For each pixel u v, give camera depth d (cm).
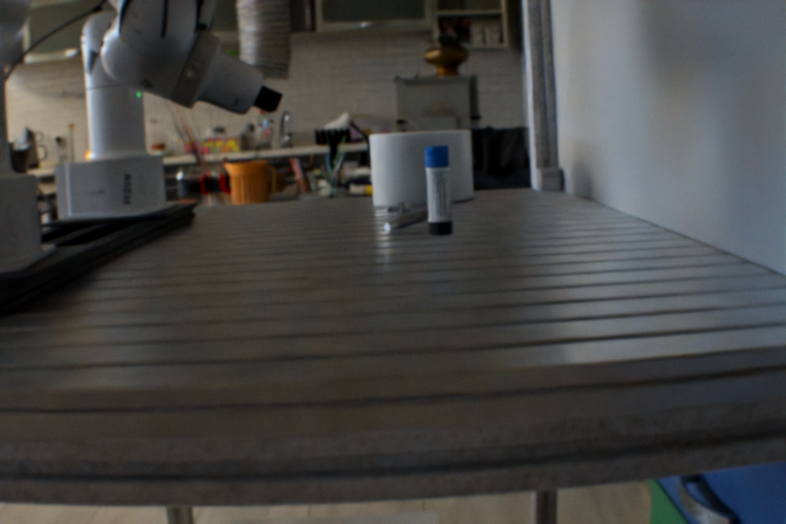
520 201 120.7
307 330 49.9
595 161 113.2
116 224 106.4
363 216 111.7
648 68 86.0
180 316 55.6
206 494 41.4
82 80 560.0
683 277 58.9
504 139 349.6
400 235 90.5
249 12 338.8
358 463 42.1
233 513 219.1
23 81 559.0
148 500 41.4
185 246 92.0
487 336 46.2
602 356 40.7
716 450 41.3
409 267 70.0
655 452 41.3
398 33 559.2
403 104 447.2
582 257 70.0
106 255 83.3
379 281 64.4
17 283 59.6
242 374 41.3
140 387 39.9
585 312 50.3
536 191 136.0
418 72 563.7
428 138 120.1
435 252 77.8
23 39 524.5
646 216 91.3
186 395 39.9
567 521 203.6
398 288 61.3
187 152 517.5
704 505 87.8
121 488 41.3
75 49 526.0
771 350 39.8
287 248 85.4
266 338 49.3
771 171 58.1
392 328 49.4
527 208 111.0
